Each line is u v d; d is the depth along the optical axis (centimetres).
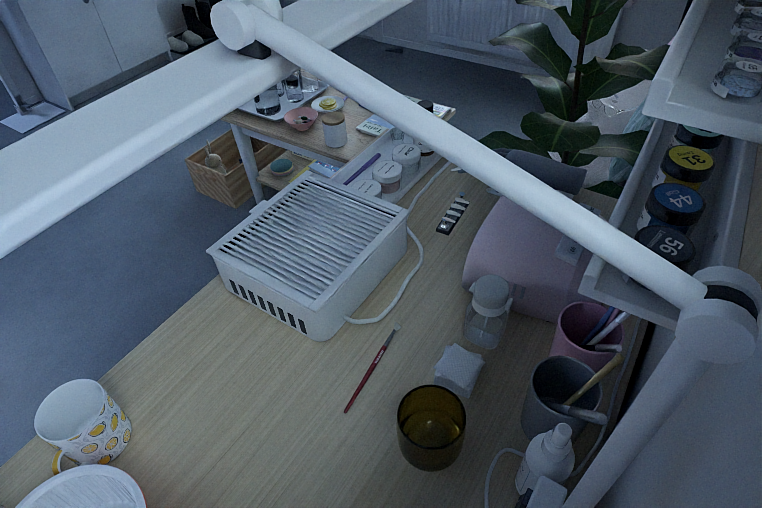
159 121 23.7
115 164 22.1
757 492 19.9
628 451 31.2
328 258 71.2
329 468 58.2
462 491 55.7
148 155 23.4
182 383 67.3
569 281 67.3
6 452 138.5
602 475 34.7
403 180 97.3
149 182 231.0
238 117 179.1
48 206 20.1
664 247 37.5
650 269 22.2
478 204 91.7
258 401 64.9
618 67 83.0
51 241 204.1
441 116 171.5
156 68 324.1
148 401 65.5
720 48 33.0
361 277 71.2
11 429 143.7
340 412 63.3
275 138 170.7
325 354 69.7
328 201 80.0
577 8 101.0
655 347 64.5
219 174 202.5
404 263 81.8
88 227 209.5
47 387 153.7
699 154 46.0
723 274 22.1
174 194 223.3
